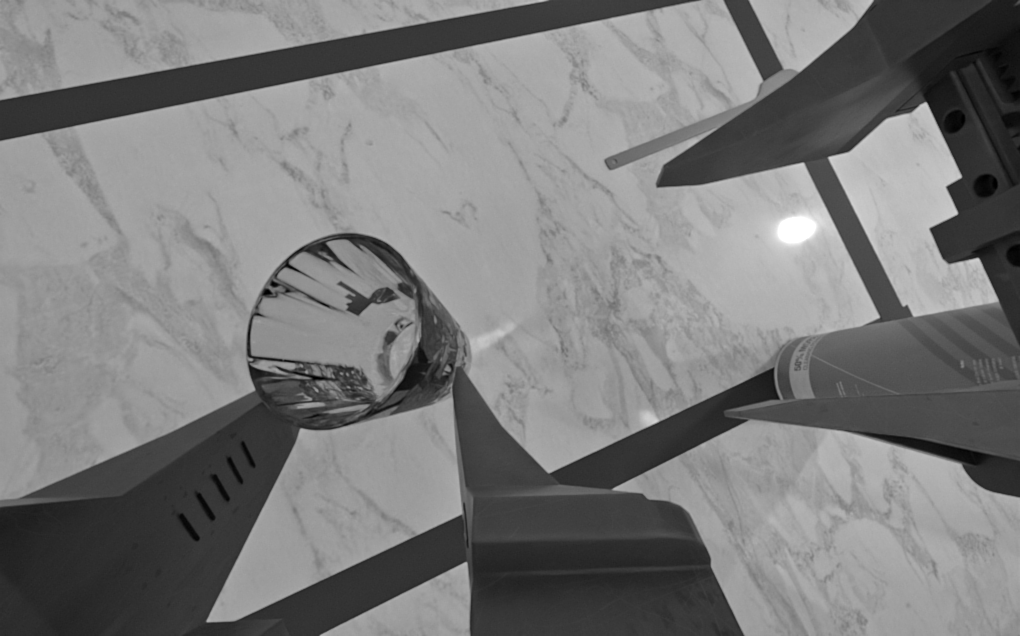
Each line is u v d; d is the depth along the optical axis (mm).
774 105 110
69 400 223
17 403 218
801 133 120
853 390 246
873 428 94
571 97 314
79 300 232
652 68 332
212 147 259
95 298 233
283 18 283
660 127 324
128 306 236
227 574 94
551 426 267
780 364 299
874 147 361
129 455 80
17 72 246
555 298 283
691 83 337
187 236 248
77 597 63
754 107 111
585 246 294
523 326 276
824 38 373
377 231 269
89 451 220
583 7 330
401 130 284
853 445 305
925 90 119
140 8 266
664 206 312
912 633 288
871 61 104
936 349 206
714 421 288
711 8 355
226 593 220
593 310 287
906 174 362
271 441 106
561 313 282
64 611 61
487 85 302
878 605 287
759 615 270
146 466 77
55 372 224
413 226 274
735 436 289
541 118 306
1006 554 313
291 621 223
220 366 239
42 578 58
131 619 72
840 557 288
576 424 270
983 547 310
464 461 79
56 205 238
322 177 269
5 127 240
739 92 344
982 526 313
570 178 301
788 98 109
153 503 75
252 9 280
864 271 335
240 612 220
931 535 304
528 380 270
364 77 286
